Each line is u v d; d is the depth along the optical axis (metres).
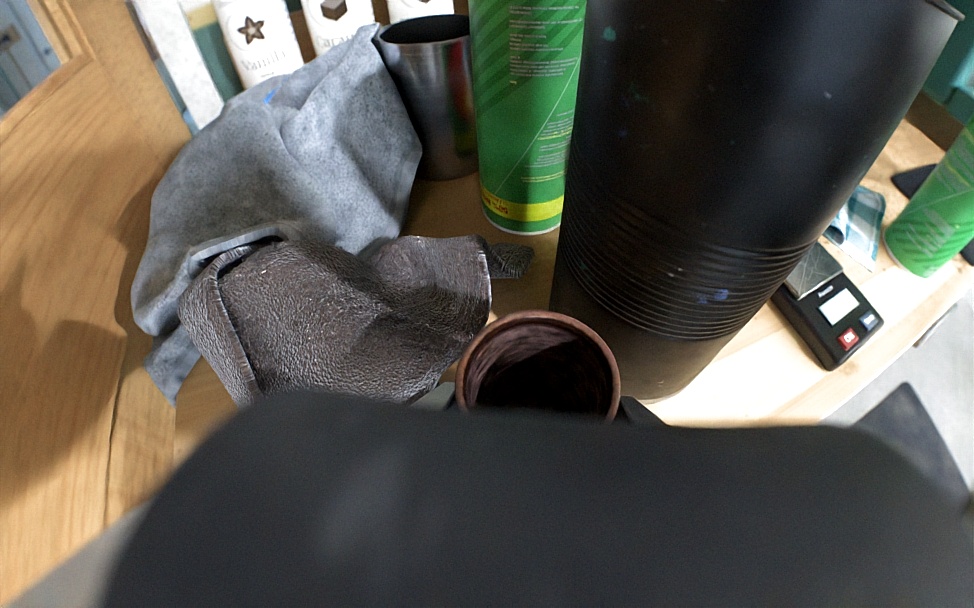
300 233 0.193
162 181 0.235
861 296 0.221
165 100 0.375
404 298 0.202
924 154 0.393
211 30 0.360
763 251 0.097
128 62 0.291
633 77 0.081
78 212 0.225
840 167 0.071
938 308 0.232
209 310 0.146
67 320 0.201
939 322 0.353
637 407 0.128
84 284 0.226
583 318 0.164
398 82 0.242
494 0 0.147
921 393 1.068
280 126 0.250
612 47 0.082
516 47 0.162
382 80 0.230
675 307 0.125
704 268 0.107
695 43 0.064
